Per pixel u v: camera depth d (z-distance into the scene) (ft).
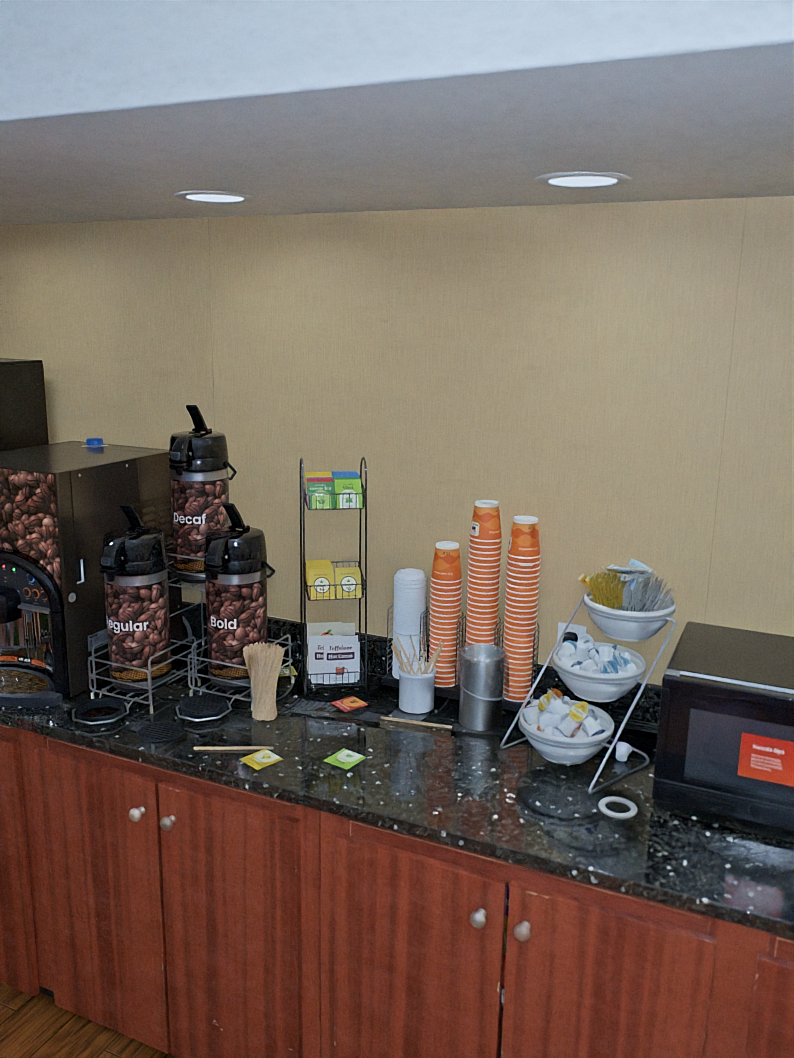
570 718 6.255
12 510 7.261
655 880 5.133
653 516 6.839
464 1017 5.846
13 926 7.647
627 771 6.375
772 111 3.656
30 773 7.260
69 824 7.091
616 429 6.826
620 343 6.688
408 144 4.481
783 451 6.365
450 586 7.310
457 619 7.337
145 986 7.092
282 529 8.287
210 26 3.544
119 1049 7.531
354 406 7.724
